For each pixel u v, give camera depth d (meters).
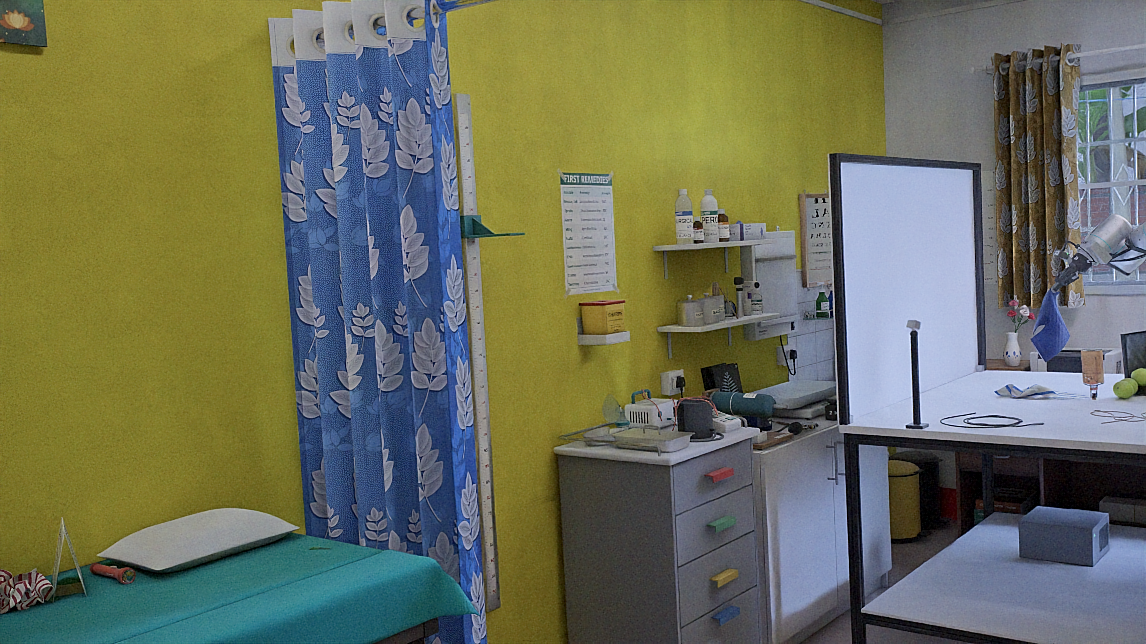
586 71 3.834
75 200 2.403
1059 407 3.995
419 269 2.532
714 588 3.582
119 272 2.482
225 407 2.697
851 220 3.961
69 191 2.393
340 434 2.770
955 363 4.835
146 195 2.533
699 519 3.510
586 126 3.835
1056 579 4.114
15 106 2.304
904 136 5.837
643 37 4.108
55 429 2.369
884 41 5.859
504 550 3.501
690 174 4.367
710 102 4.486
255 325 2.765
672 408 3.885
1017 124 5.351
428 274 2.548
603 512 3.554
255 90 2.765
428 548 2.557
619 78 3.989
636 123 4.073
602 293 3.909
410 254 2.515
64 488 2.385
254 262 2.762
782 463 4.022
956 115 5.659
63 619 2.043
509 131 3.517
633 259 4.059
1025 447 3.503
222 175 2.690
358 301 2.665
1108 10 5.182
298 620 2.019
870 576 4.640
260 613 2.003
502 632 3.494
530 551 3.601
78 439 2.409
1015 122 5.338
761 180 4.824
